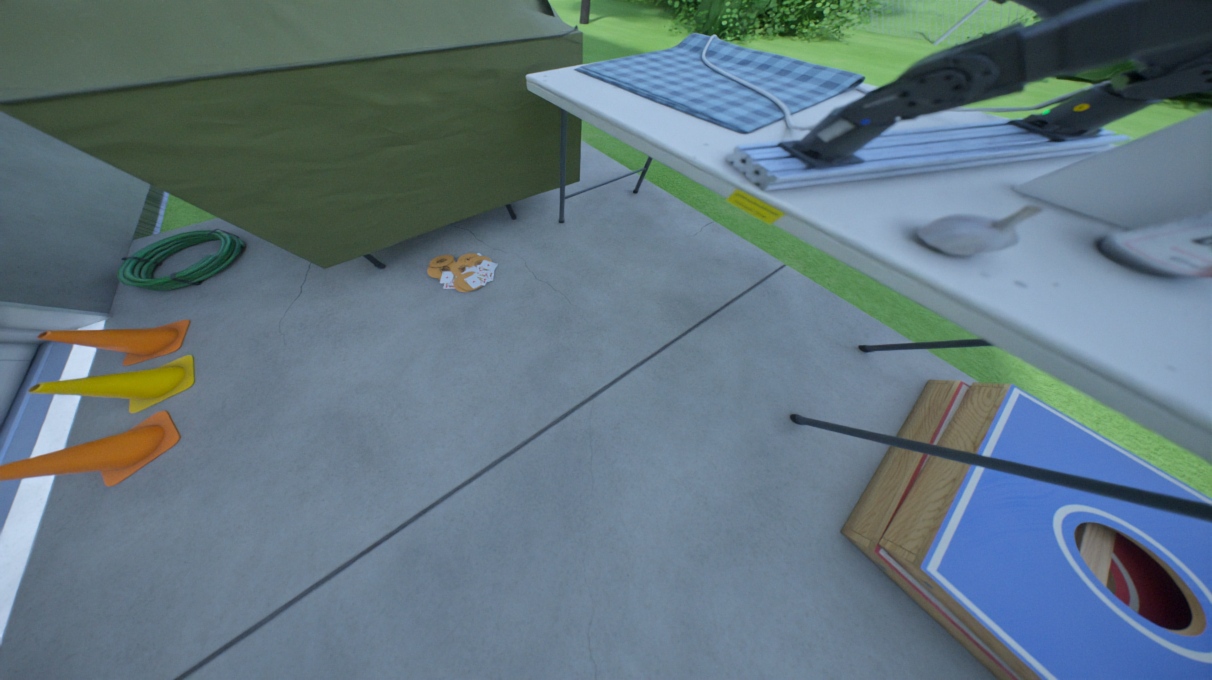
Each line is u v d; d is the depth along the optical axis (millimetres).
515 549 571
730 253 1108
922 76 230
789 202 322
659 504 618
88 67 364
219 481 637
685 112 478
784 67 596
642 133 433
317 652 487
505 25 571
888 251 273
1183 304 236
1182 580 467
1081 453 580
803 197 328
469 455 673
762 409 744
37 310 774
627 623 511
